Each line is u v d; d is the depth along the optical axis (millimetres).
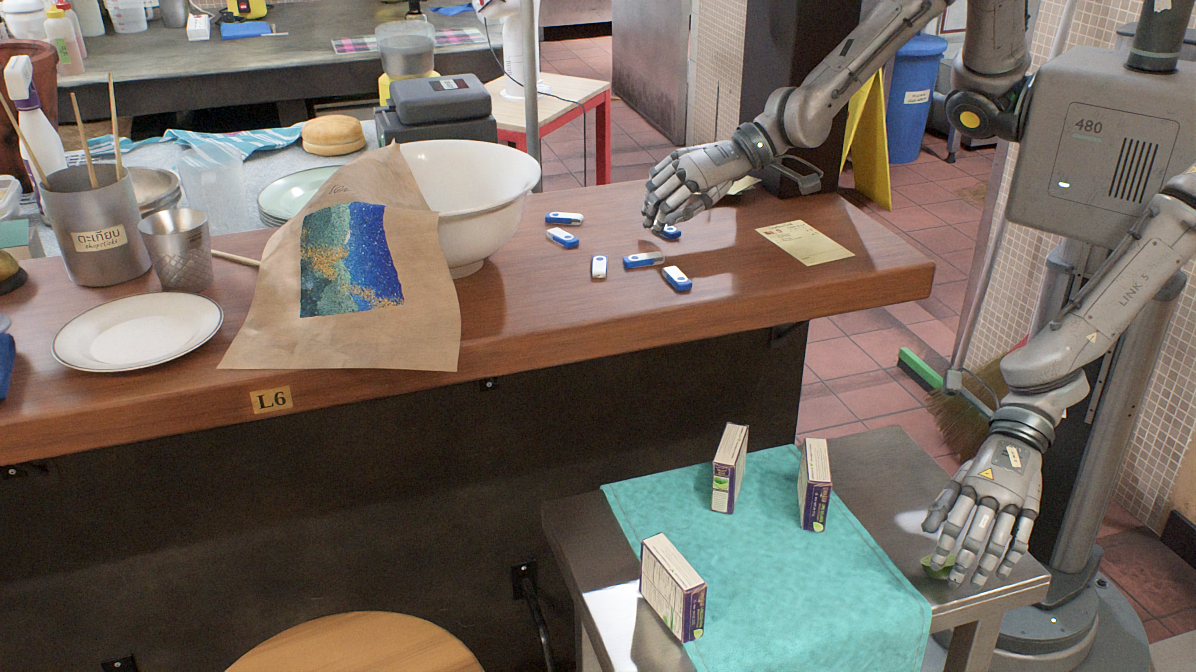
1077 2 2099
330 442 1405
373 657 1064
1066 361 1029
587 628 1030
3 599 1359
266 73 2716
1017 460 1006
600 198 1424
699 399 1592
